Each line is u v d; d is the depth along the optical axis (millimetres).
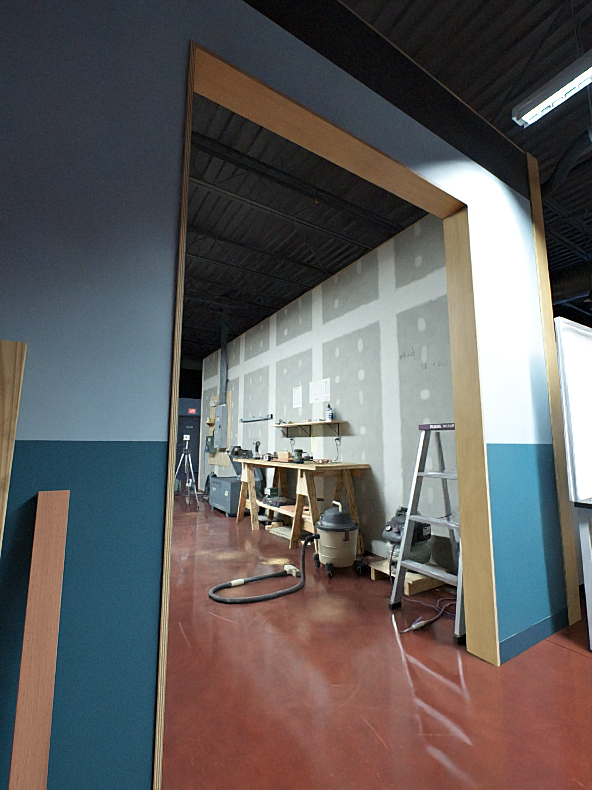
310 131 1558
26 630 765
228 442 6925
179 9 1212
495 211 2204
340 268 6505
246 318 8939
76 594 882
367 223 5108
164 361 1057
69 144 987
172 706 1444
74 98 1006
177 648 1856
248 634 1998
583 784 1111
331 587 2659
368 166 1754
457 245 2068
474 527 1860
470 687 1564
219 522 4835
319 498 3987
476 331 1931
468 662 1744
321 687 1563
